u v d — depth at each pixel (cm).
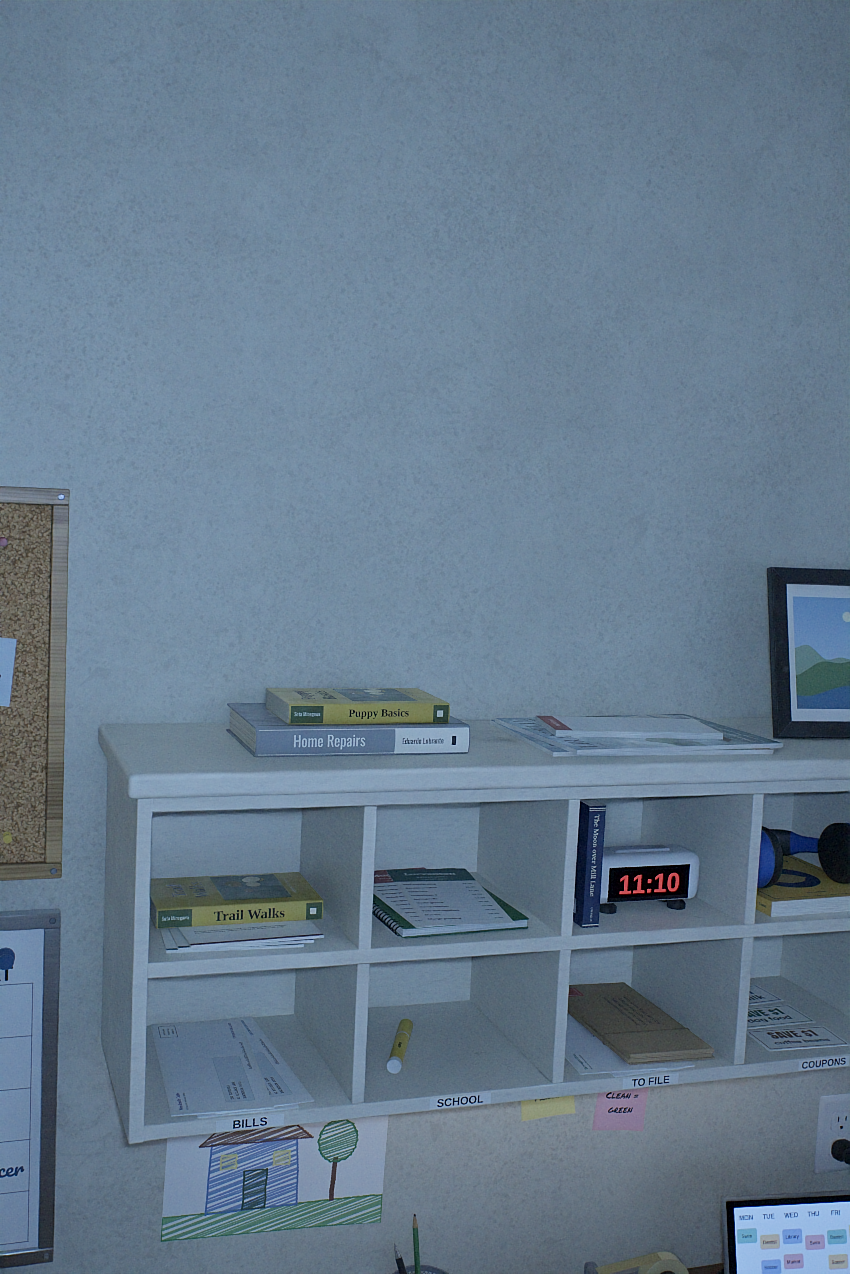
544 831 155.2
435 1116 178.4
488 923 149.6
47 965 158.3
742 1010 159.4
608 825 180.3
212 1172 169.5
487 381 169.4
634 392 175.9
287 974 168.5
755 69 176.2
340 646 167.2
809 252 181.6
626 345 174.8
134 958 135.8
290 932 145.0
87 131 151.4
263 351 160.3
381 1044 161.2
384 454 166.3
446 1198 180.2
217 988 165.9
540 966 155.8
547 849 154.4
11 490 151.2
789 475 184.4
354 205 161.7
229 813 163.9
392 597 168.6
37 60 149.0
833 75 179.8
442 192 164.9
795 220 180.4
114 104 152.0
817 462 185.6
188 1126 139.6
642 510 178.1
